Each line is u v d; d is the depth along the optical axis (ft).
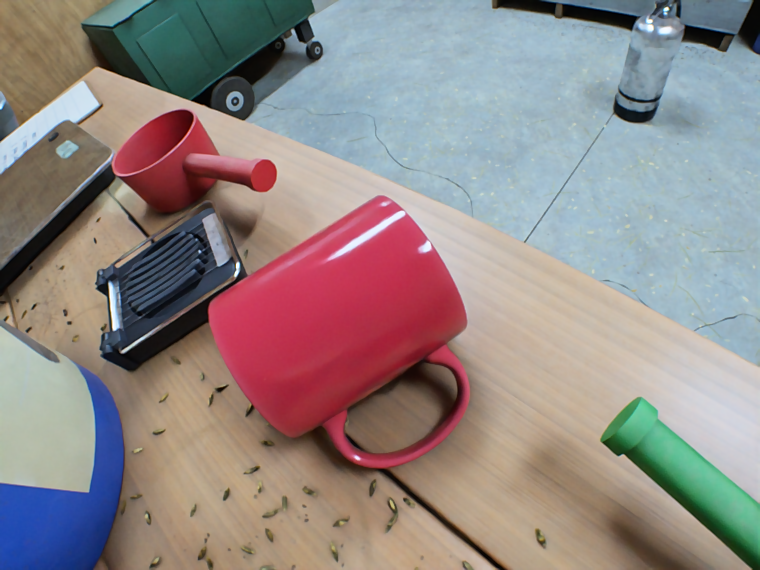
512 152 4.936
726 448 0.494
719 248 3.532
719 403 0.528
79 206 1.282
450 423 0.586
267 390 0.494
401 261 0.513
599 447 0.549
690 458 0.378
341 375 0.516
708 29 5.462
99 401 0.751
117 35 4.743
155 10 4.927
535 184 4.565
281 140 1.179
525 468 0.564
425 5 8.086
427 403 0.660
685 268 3.530
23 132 2.039
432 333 0.545
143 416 0.783
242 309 0.520
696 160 4.163
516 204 4.477
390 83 6.504
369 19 8.309
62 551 0.555
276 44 8.230
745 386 0.528
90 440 0.660
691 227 3.738
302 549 0.578
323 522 0.594
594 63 5.592
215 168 0.922
